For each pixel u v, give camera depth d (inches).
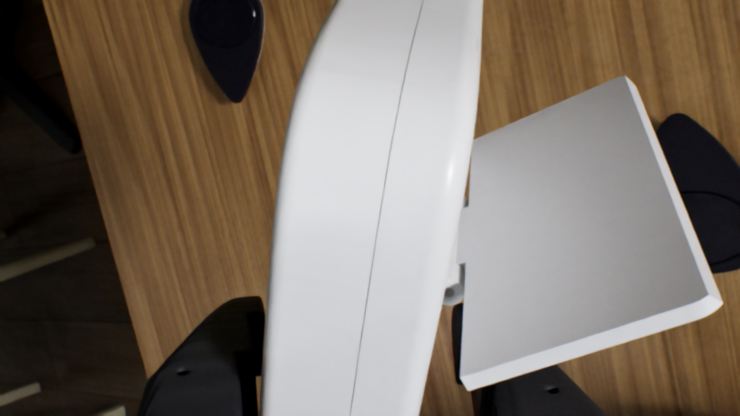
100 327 70.42
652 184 4.09
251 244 13.37
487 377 3.60
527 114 9.88
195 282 14.49
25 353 79.55
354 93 3.13
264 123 12.53
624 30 8.95
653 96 8.94
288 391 3.60
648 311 3.34
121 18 13.91
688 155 8.64
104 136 15.01
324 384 3.54
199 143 13.52
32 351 78.62
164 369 3.95
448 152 3.05
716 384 9.32
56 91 65.69
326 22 3.56
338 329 3.37
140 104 14.17
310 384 3.56
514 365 3.54
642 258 3.64
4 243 76.70
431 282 3.19
